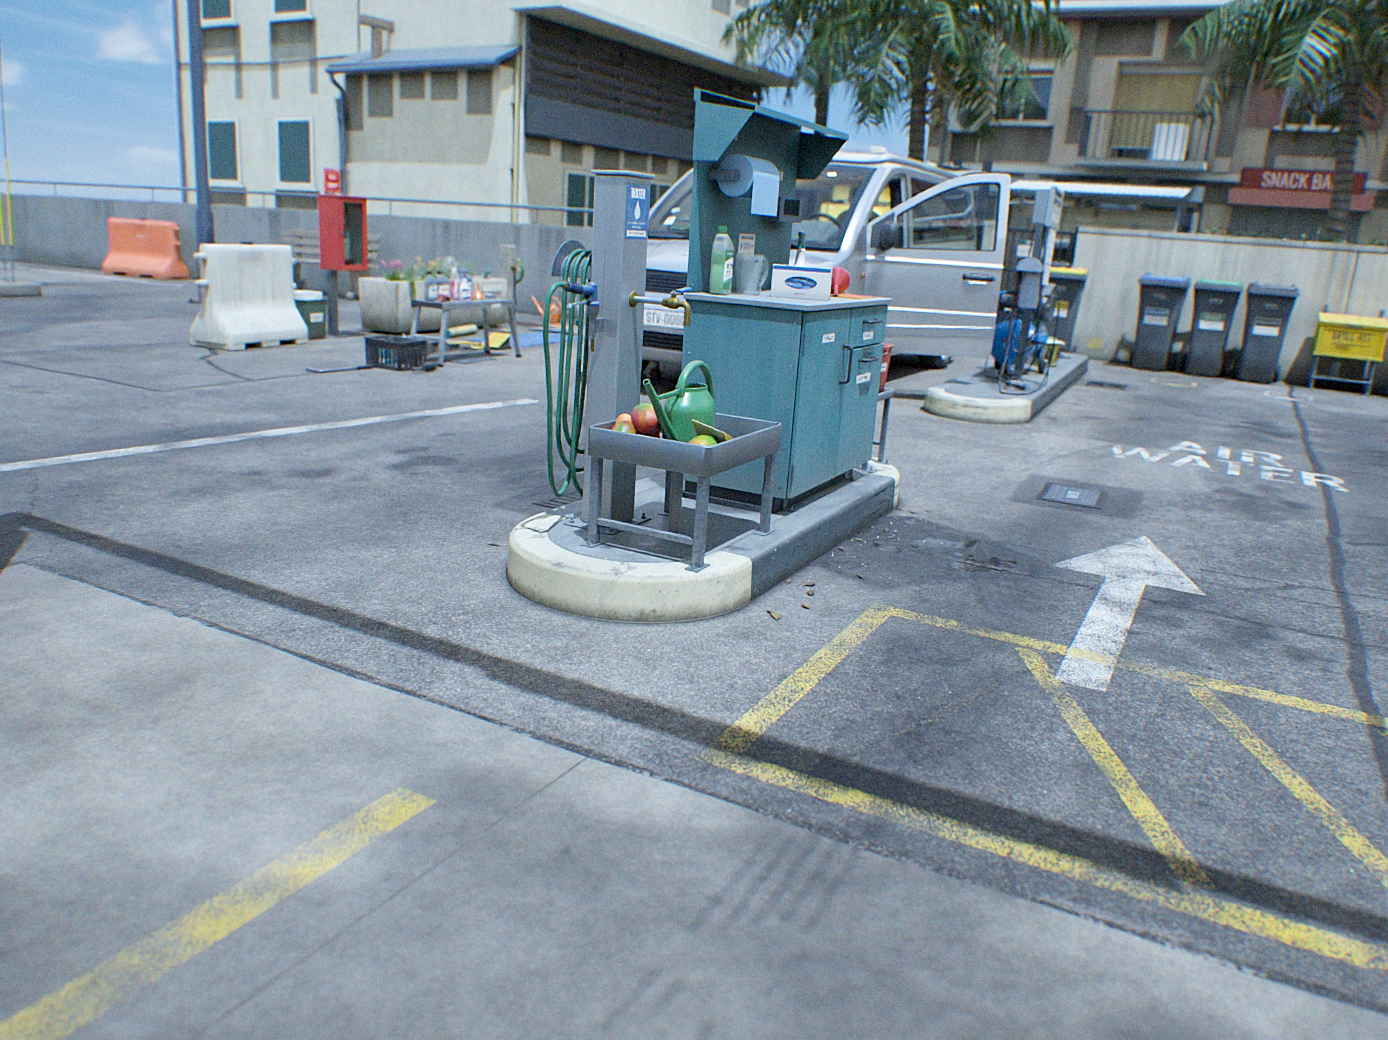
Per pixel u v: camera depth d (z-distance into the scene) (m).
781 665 2.919
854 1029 1.579
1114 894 1.960
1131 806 2.272
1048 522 4.664
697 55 18.265
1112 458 6.264
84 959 1.607
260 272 8.657
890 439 6.386
